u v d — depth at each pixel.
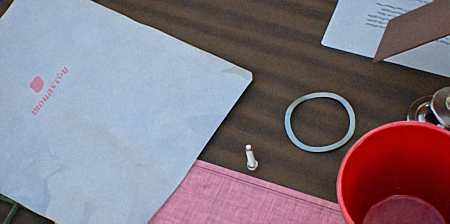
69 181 0.674
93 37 0.766
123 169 0.676
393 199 0.639
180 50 0.742
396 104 0.694
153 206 0.663
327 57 0.729
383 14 0.746
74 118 0.720
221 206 0.663
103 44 0.764
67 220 0.652
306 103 0.706
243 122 0.704
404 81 0.705
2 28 0.793
